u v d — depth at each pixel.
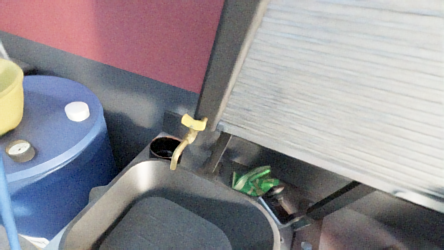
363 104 0.252
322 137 0.305
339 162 0.317
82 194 0.579
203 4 0.385
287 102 0.297
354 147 0.291
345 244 0.447
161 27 0.458
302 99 0.284
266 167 0.497
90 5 0.516
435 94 0.214
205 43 0.431
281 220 0.445
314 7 0.218
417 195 0.283
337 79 0.247
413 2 0.183
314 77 0.260
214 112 0.363
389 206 0.445
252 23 0.247
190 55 0.466
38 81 0.650
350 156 0.300
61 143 0.468
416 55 0.203
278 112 0.314
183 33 0.441
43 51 0.754
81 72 0.719
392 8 0.190
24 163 0.427
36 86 0.630
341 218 0.487
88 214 0.353
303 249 0.430
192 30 0.427
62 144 0.466
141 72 0.576
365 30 0.210
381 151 0.274
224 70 0.303
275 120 0.325
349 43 0.222
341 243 0.448
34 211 0.526
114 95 0.709
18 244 0.286
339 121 0.277
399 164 0.273
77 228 0.342
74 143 0.468
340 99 0.261
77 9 0.545
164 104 0.612
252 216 0.374
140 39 0.506
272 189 0.451
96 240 0.411
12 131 0.492
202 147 0.632
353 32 0.214
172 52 0.485
